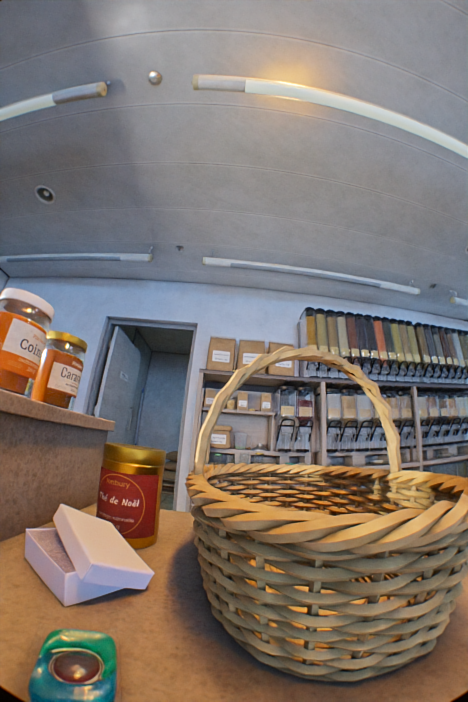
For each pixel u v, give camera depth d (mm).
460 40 500
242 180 1575
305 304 2788
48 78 810
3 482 155
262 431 2211
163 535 255
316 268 2401
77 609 95
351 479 279
